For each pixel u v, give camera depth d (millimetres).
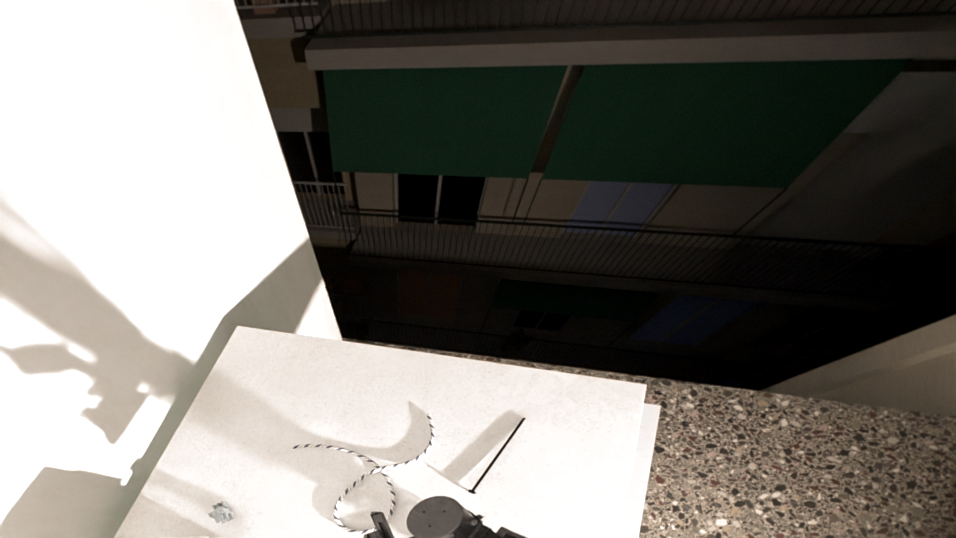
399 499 546
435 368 614
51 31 349
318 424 605
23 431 437
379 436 584
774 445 1252
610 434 541
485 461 550
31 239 385
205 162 565
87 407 506
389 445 577
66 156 391
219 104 556
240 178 647
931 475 1165
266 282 826
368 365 632
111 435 559
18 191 363
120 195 458
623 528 498
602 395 563
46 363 438
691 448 1282
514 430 555
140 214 491
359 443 585
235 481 588
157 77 456
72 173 402
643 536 1206
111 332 505
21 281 388
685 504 1223
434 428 578
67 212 409
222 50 531
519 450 549
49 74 357
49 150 376
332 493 562
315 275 1052
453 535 271
